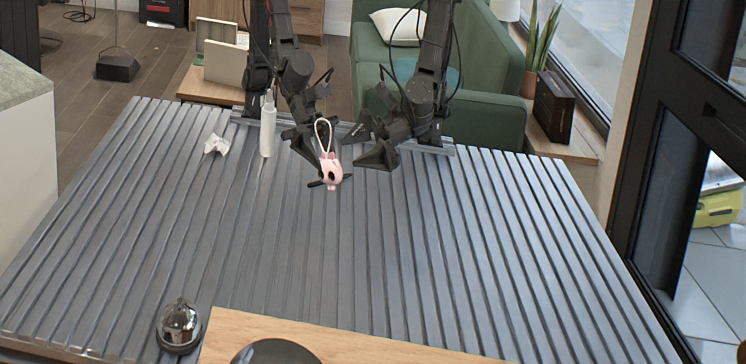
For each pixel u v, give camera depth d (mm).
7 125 1880
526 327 1091
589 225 1359
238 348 756
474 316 1099
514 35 3910
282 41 1447
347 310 1088
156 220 1288
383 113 2725
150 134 1610
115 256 1182
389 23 3735
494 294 1143
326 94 1296
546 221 1368
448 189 1449
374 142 1619
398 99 2702
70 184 1388
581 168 2591
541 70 3047
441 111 1538
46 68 4242
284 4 1468
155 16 5101
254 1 1583
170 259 1183
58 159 3218
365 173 1505
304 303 1098
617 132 2421
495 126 2651
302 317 1068
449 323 1073
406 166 1532
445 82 1555
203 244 1227
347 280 1156
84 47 4618
